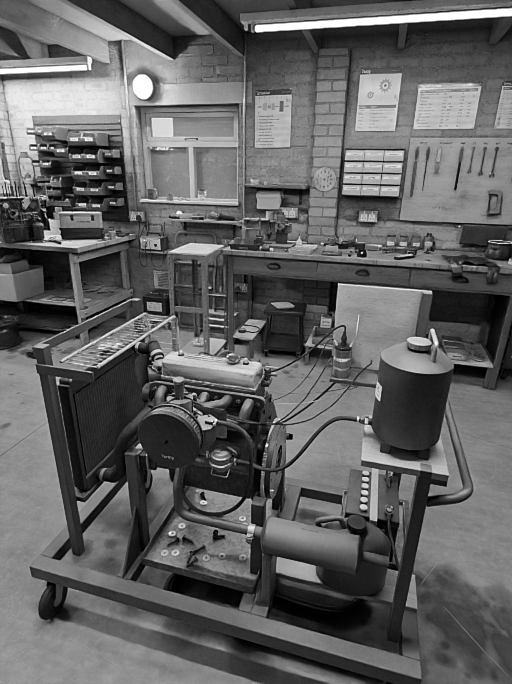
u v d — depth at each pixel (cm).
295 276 324.0
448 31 296.9
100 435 147.0
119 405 156.5
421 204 336.0
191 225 396.0
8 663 134.0
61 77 380.3
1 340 366.0
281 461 149.5
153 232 397.7
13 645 139.1
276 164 357.5
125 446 135.0
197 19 256.9
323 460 232.6
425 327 139.1
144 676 131.3
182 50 346.3
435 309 364.0
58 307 469.9
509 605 155.5
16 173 423.2
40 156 410.7
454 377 332.9
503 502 205.0
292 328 405.0
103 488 179.3
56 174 413.6
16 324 382.7
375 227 354.2
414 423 99.9
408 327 143.7
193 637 142.6
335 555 118.6
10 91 397.6
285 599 152.7
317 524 133.9
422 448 102.5
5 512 192.9
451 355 316.0
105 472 145.3
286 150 351.6
